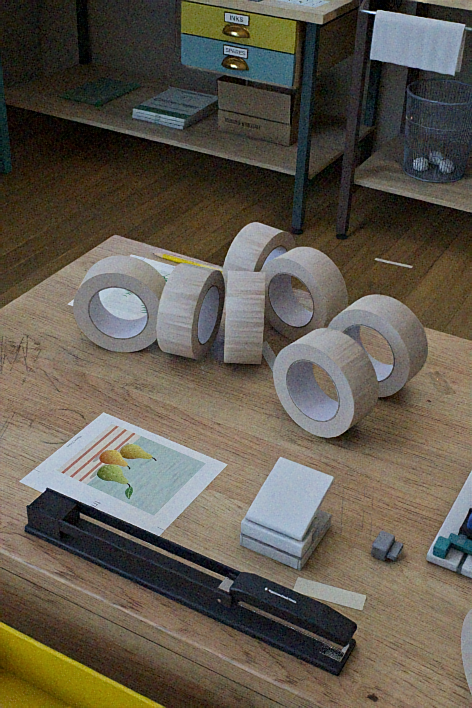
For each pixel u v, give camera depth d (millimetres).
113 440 1119
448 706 830
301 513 955
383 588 942
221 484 1062
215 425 1150
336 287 1261
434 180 3280
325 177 3824
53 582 943
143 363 1255
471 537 976
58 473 1066
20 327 1318
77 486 1049
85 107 3783
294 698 841
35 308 1361
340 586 942
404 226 3474
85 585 931
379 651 877
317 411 1144
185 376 1234
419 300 3025
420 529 1014
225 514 1022
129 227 3381
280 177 3807
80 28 4170
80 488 1047
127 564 945
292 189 3713
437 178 3300
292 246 1372
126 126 3623
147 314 1237
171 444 1116
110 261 1238
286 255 1274
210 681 892
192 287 1199
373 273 3164
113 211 3486
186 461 1092
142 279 1216
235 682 874
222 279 1270
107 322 1281
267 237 1312
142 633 909
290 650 867
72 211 3473
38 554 962
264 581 883
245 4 3008
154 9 4043
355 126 3133
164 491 1048
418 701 833
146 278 1223
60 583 938
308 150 3223
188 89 4016
